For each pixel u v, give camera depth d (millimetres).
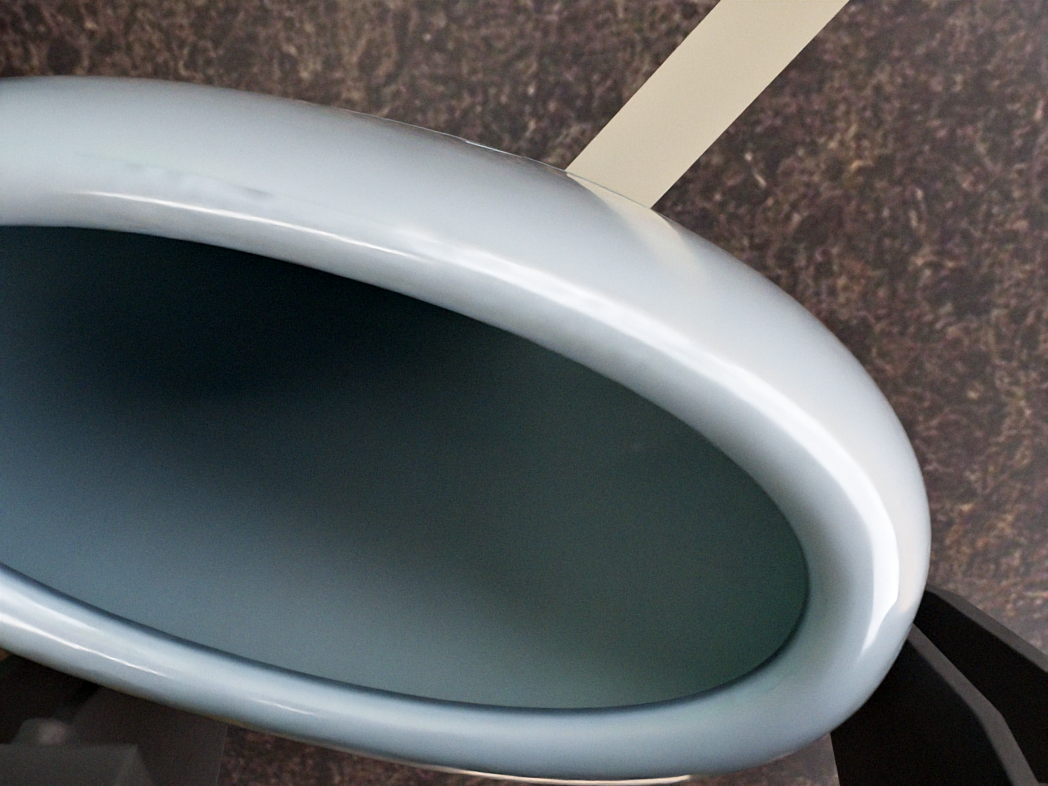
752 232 261
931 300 265
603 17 247
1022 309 264
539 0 246
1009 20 243
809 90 250
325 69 253
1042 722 95
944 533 284
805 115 252
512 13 247
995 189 255
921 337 268
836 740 112
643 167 257
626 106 253
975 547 285
